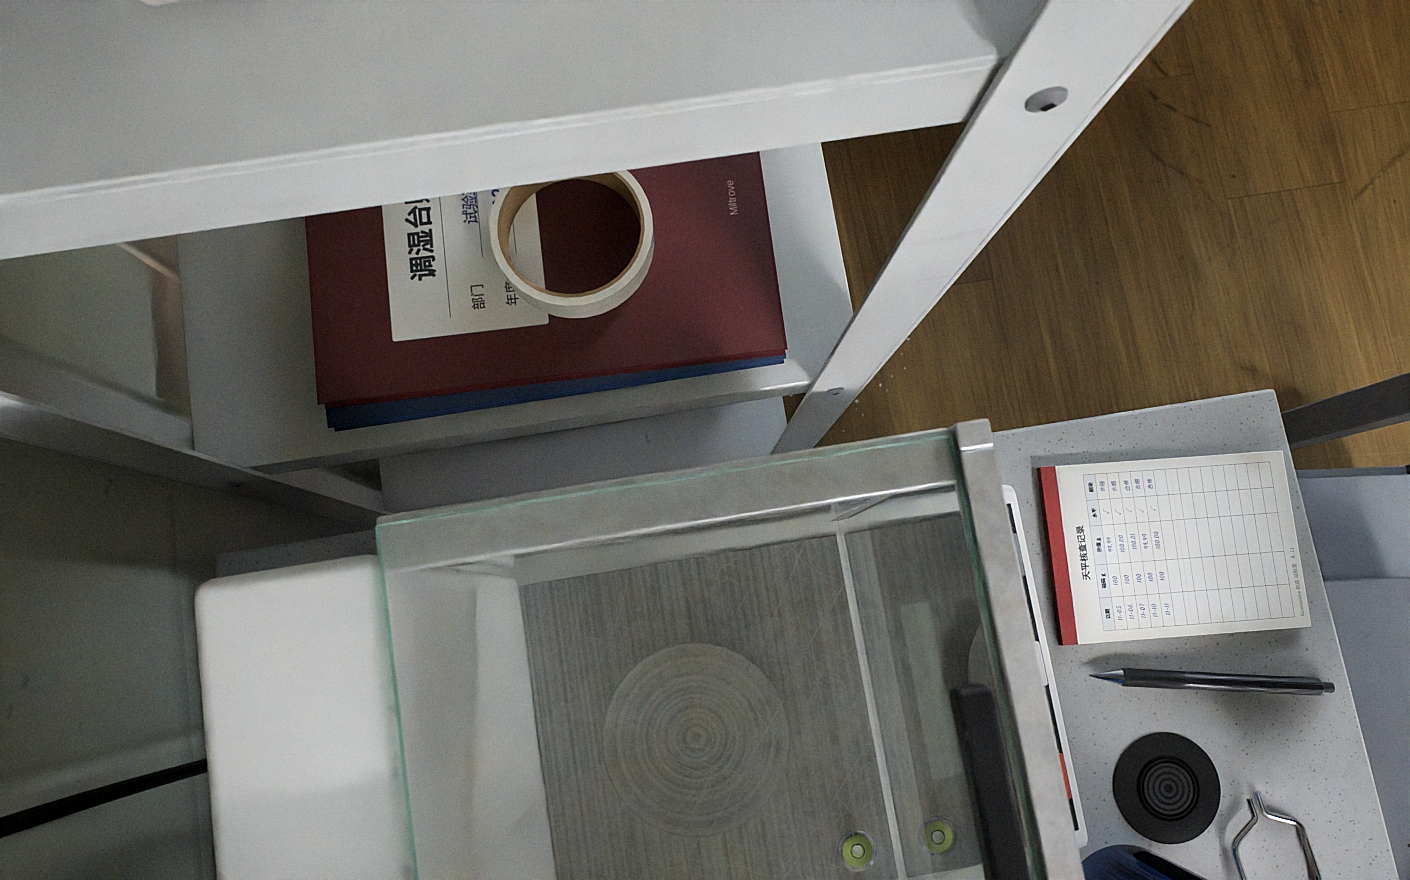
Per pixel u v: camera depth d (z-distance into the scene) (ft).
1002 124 0.847
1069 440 1.918
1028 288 4.710
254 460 1.817
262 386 1.838
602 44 0.752
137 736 1.629
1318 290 4.735
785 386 1.872
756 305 1.798
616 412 1.858
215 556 1.857
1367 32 4.951
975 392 4.626
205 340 1.850
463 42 0.750
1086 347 4.670
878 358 1.696
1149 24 0.719
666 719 1.497
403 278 1.793
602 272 1.802
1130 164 4.818
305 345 1.852
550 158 0.803
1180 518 1.877
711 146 0.828
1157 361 4.666
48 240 0.804
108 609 1.602
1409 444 4.626
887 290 1.292
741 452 3.033
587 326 1.786
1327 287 4.739
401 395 1.797
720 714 1.500
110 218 0.784
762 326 1.792
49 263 1.588
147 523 1.764
